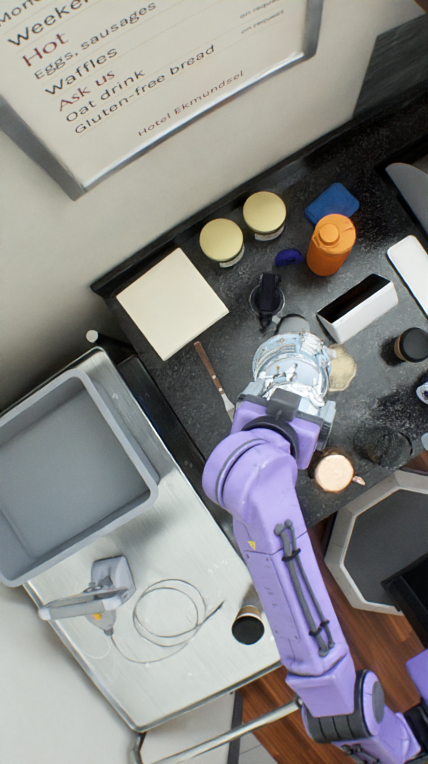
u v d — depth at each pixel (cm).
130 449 106.4
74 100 54.8
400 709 196.2
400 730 70.0
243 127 87.6
